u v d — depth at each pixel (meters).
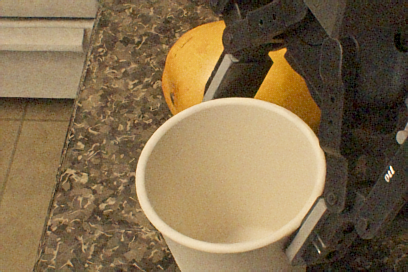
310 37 0.433
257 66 0.487
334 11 0.312
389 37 0.397
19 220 1.693
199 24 0.646
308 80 0.436
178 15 0.652
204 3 0.656
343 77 0.408
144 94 0.618
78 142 0.601
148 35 0.645
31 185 1.732
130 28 0.650
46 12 1.572
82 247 0.560
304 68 0.437
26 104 1.836
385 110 0.434
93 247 0.559
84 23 1.587
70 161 0.593
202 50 0.551
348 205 0.424
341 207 0.423
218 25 0.563
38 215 1.695
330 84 0.416
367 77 0.408
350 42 0.409
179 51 0.559
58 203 0.577
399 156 0.395
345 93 0.411
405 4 0.320
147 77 0.625
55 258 0.557
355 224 0.417
